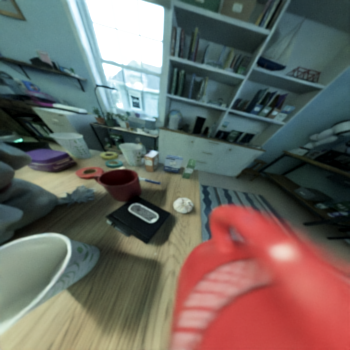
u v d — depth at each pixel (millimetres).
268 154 1745
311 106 1154
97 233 178
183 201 266
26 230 163
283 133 1431
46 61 1005
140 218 192
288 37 746
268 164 1855
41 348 92
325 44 810
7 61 1050
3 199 135
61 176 276
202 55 922
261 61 829
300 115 1235
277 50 798
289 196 1659
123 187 192
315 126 1316
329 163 1106
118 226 175
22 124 1373
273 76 854
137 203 220
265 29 670
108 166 347
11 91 1287
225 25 688
